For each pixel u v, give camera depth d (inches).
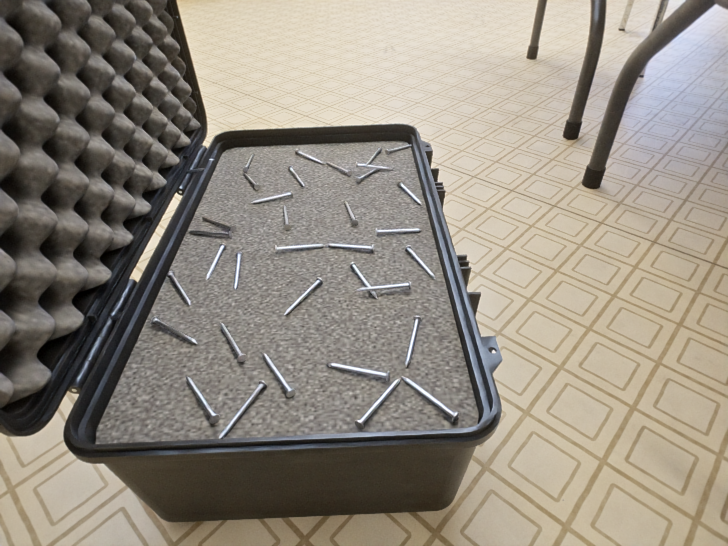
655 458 16.88
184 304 16.50
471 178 33.15
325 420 12.75
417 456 12.51
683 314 22.34
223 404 13.24
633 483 16.21
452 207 30.28
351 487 13.78
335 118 42.45
